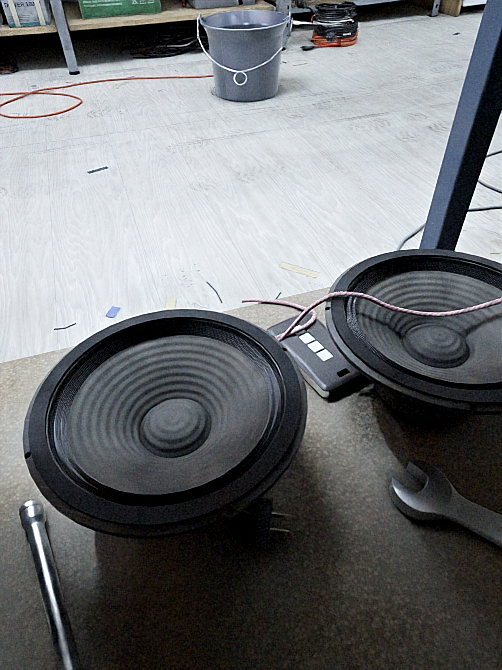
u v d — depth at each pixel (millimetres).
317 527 381
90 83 1961
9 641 332
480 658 317
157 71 2063
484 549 366
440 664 315
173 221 1138
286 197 1208
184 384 406
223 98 1767
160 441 365
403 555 364
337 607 339
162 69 2084
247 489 297
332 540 373
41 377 509
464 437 438
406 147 1404
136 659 321
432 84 1808
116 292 941
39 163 1401
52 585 343
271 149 1430
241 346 399
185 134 1537
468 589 346
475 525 366
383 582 350
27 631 336
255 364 389
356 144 1434
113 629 334
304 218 1129
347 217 1125
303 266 986
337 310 420
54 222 1150
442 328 441
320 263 992
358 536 375
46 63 2192
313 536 376
